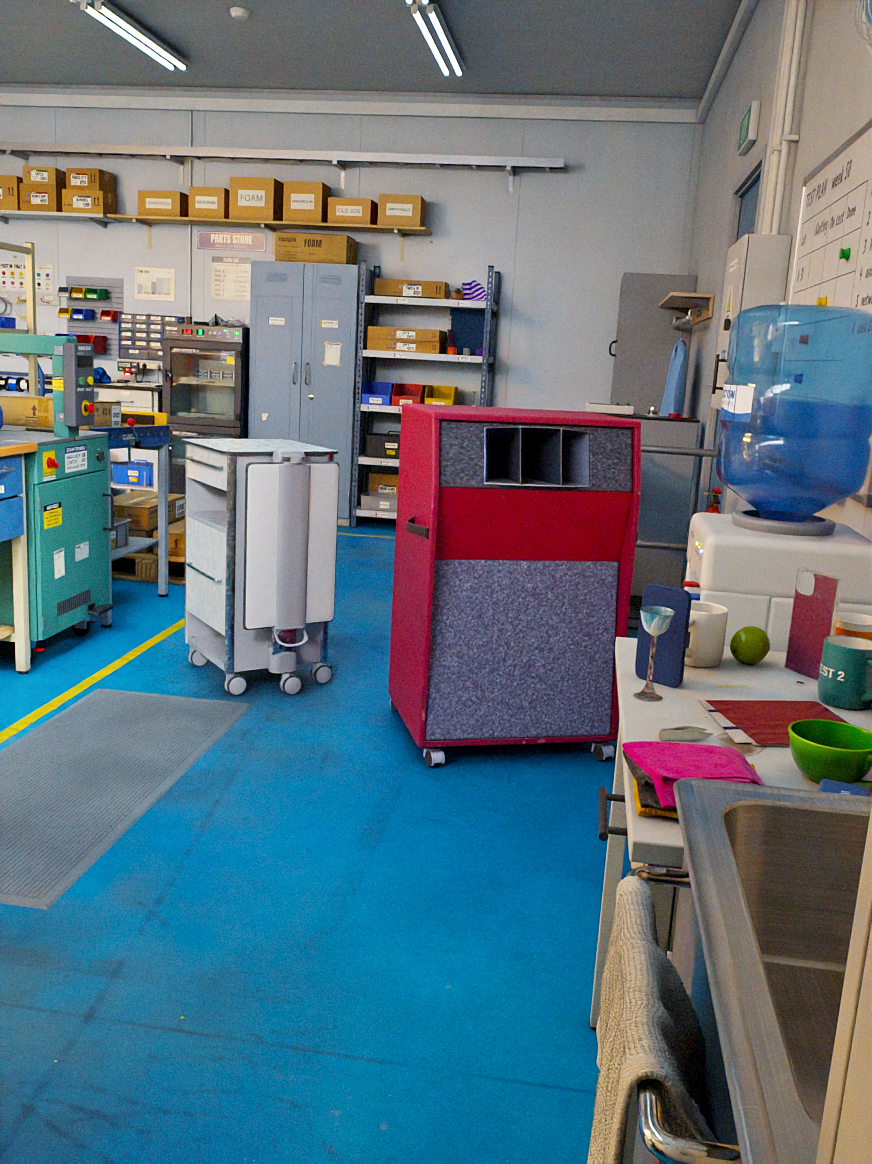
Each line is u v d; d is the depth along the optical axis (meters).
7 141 7.706
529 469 3.283
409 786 3.033
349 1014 1.976
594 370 7.410
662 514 5.336
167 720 3.441
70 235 7.779
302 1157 1.620
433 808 2.895
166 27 6.045
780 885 0.975
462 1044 1.908
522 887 2.489
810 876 0.970
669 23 5.474
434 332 7.076
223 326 7.215
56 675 3.840
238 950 2.164
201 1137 1.649
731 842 0.960
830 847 0.964
